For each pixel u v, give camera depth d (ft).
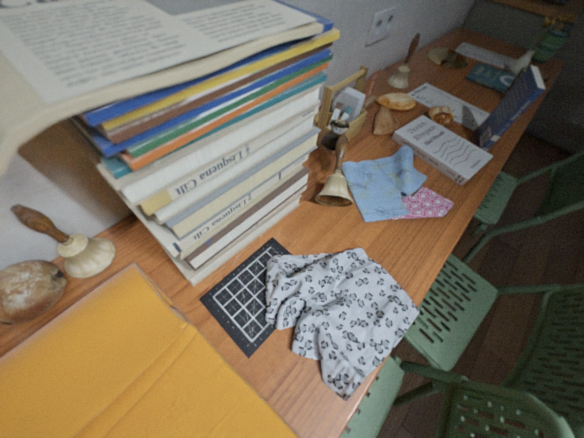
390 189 1.929
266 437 1.058
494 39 4.168
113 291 1.235
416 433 3.023
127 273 1.322
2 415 0.932
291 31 0.755
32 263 1.250
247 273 1.466
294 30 0.763
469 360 3.537
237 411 1.101
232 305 1.355
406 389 3.276
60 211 1.317
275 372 1.202
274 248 1.575
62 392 1.002
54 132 1.093
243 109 0.836
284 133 1.155
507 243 4.774
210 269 1.448
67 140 1.147
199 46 0.640
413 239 1.712
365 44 2.525
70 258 1.298
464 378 1.734
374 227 1.745
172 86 0.607
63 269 1.407
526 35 4.069
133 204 0.732
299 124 1.202
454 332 2.325
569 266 4.584
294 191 1.591
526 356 1.934
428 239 1.722
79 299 1.322
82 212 1.410
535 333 2.048
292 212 1.764
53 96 0.471
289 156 1.259
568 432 1.122
